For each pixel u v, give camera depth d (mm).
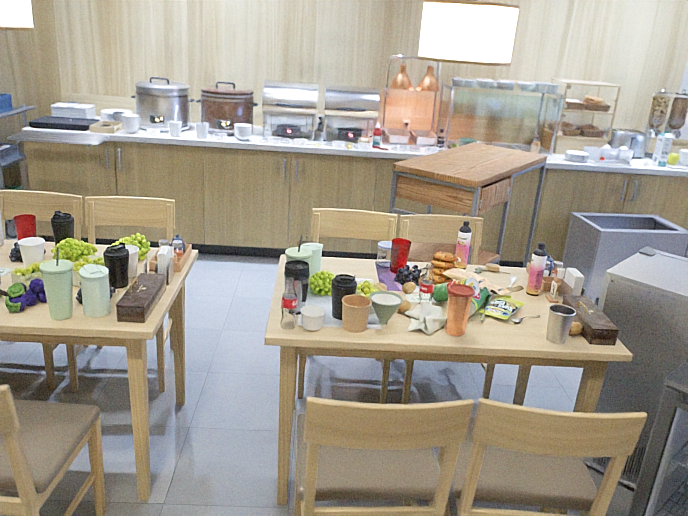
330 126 4452
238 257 4567
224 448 2545
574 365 2106
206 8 4571
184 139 4189
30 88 4732
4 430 1530
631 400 2392
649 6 4657
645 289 2268
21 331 1929
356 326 2021
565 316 2012
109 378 2966
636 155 4676
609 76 4829
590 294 4048
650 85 4862
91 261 2261
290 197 4375
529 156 3786
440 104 4777
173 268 2353
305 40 4669
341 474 1801
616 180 4402
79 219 2999
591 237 4010
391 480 1792
